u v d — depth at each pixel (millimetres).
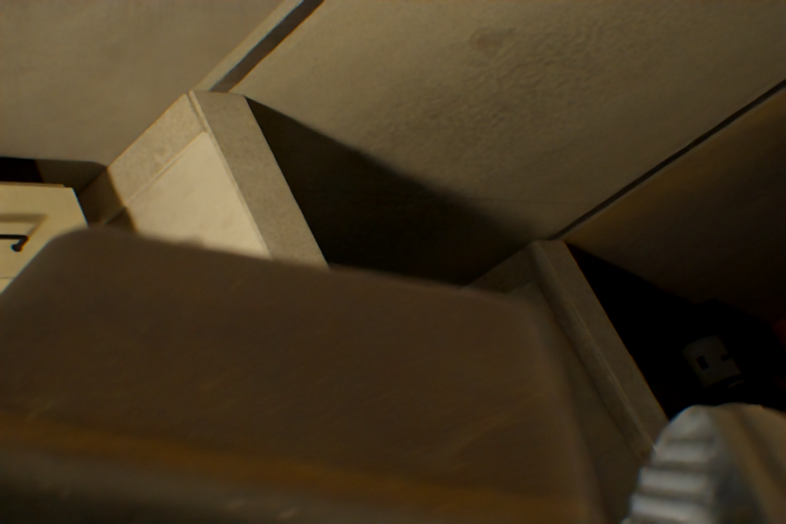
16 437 61
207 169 2392
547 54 2743
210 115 2403
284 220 2349
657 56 2918
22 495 61
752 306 5160
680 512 156
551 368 83
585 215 3657
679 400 5698
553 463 68
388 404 71
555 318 3669
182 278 84
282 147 2731
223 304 81
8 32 2091
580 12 2629
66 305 76
